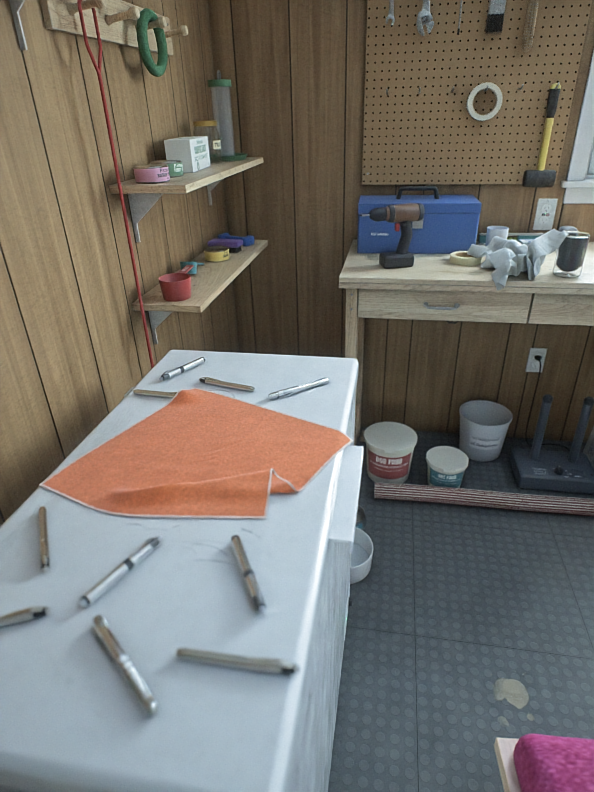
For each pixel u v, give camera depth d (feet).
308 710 2.160
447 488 6.634
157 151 4.946
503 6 5.346
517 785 2.700
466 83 5.843
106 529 2.444
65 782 1.552
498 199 6.419
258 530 2.411
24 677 1.808
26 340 3.320
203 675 1.797
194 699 1.724
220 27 6.050
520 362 7.383
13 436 3.257
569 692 4.514
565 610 5.243
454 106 5.969
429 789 3.902
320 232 6.988
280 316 7.680
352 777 3.986
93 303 4.041
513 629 5.069
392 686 4.603
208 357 4.130
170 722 1.661
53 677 1.805
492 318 5.449
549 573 5.660
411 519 6.458
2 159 3.024
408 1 5.578
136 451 2.996
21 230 3.214
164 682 1.779
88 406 4.061
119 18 3.865
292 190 6.789
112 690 1.759
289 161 6.624
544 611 5.239
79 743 1.613
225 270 5.523
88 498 2.636
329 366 3.926
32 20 3.195
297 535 2.376
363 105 6.181
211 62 6.174
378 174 6.454
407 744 4.181
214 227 6.630
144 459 2.924
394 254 5.637
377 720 4.351
